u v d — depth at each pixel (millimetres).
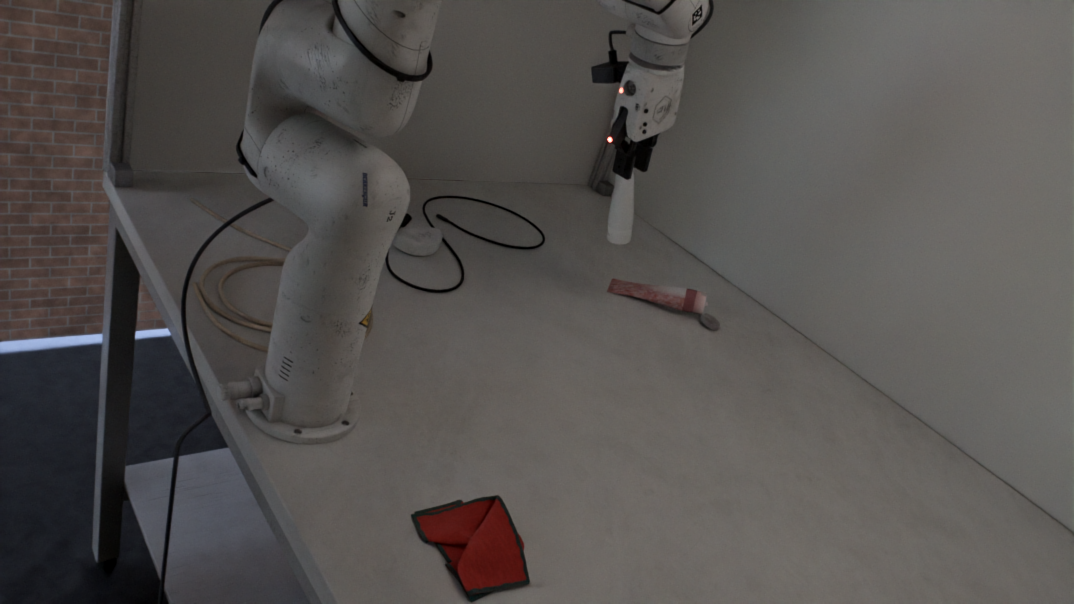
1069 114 1138
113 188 1173
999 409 1245
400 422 916
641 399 1123
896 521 1056
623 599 787
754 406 1207
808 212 1474
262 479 794
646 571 831
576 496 900
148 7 1122
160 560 1379
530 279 1344
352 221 717
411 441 893
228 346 937
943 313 1301
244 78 1262
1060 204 1157
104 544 1557
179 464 1580
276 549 1478
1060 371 1175
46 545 1604
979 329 1259
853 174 1401
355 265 753
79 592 1540
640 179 1784
